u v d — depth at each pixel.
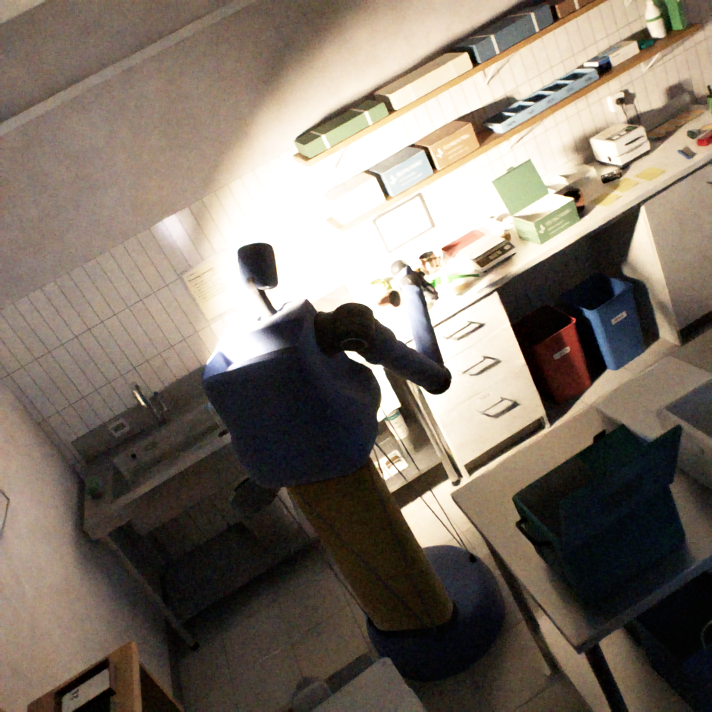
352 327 2.345
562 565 1.764
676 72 3.992
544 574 1.905
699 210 3.580
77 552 3.142
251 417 2.308
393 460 3.725
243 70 3.318
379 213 3.737
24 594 2.512
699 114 3.885
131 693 2.012
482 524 2.147
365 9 3.392
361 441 2.314
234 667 3.348
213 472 3.323
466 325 3.349
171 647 3.553
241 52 3.291
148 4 3.117
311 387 2.207
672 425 1.895
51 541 2.956
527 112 3.556
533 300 4.190
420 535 3.530
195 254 3.521
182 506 3.331
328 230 3.684
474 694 2.718
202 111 3.321
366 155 3.618
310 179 3.573
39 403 3.527
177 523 3.962
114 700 1.998
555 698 2.571
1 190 3.178
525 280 4.095
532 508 1.917
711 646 1.989
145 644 3.284
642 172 3.606
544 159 3.921
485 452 3.751
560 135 3.904
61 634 2.601
